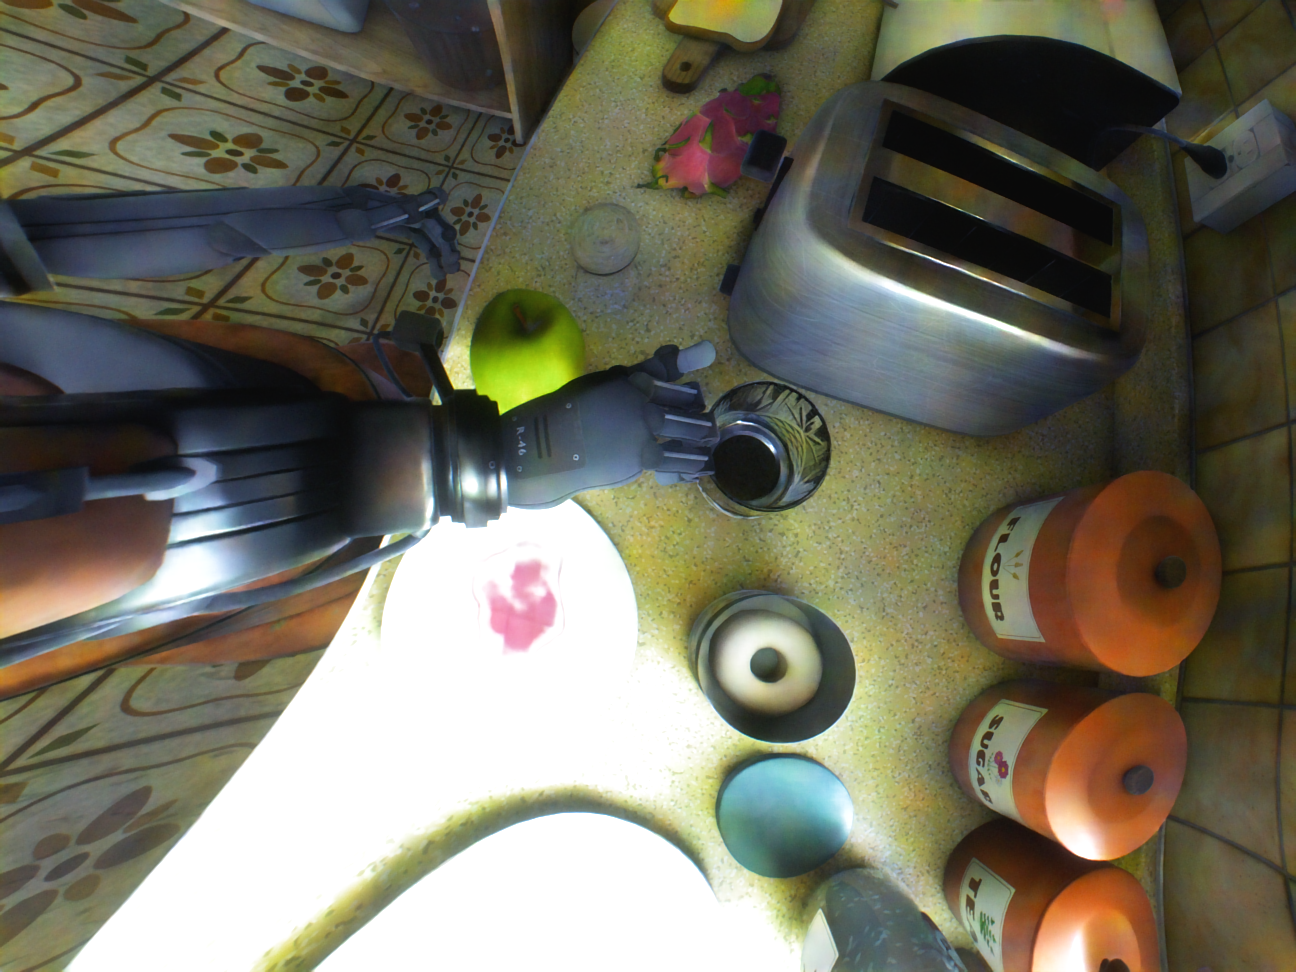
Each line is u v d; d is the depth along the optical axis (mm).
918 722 467
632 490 438
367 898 302
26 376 471
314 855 300
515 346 343
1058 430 605
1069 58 532
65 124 1019
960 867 410
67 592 145
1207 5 633
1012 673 512
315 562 609
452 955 303
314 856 300
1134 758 366
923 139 418
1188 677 467
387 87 1221
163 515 157
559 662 367
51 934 798
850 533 497
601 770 357
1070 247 418
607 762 360
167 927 287
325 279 1060
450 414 225
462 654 338
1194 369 574
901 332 394
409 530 210
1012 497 564
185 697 855
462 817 320
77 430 153
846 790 411
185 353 511
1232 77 583
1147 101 570
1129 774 349
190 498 170
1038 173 430
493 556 369
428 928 298
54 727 827
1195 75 645
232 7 1062
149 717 844
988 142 419
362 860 304
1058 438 603
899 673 475
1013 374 424
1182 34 677
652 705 390
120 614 166
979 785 416
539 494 253
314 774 306
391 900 305
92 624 170
